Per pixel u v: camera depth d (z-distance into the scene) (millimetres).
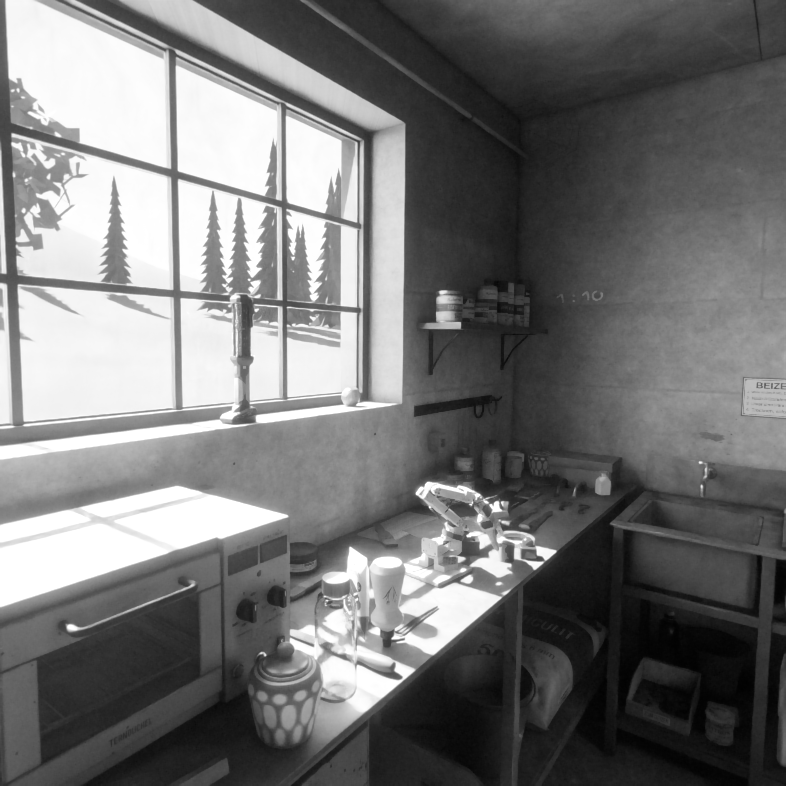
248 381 1522
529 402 2807
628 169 2470
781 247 2161
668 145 2371
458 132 2271
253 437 1493
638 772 1989
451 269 2286
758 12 1852
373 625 1221
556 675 2024
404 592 1387
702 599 2395
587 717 2282
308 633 1186
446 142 2201
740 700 2148
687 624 2435
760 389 2225
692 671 2165
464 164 2325
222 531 933
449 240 2260
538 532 1845
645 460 2498
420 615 1254
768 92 2157
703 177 2302
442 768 1675
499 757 1728
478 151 2417
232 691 936
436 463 2273
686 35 1992
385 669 1033
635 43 2047
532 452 2667
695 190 2322
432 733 1943
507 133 2637
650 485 2465
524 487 2435
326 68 1640
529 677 1836
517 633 1546
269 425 1536
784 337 2172
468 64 2211
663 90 2370
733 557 1841
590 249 2587
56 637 703
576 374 2659
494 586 1427
